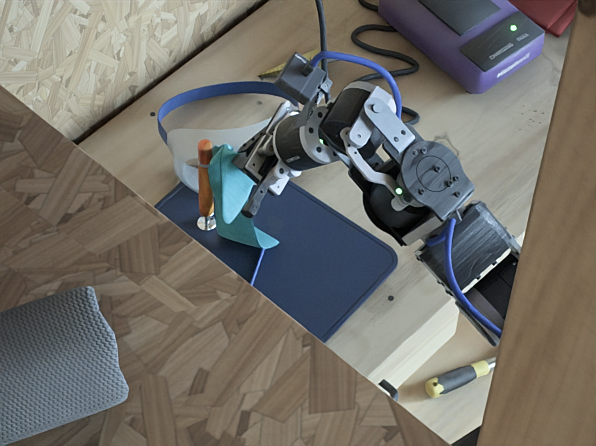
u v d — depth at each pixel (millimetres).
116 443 801
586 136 491
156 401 815
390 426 811
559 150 504
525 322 573
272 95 2069
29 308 781
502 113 2064
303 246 1938
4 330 771
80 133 2026
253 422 810
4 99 920
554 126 499
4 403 761
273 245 1926
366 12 2153
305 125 1681
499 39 2061
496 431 632
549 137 504
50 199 882
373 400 819
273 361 830
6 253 862
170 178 1991
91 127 2037
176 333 837
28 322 774
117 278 855
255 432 807
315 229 1952
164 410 812
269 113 2053
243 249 1933
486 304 1642
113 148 2014
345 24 2140
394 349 1865
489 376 2670
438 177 1626
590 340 552
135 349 831
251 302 849
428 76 2095
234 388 820
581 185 507
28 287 850
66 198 883
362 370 1848
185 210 1962
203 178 1873
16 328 772
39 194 884
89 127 2034
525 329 576
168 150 2015
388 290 1910
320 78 1639
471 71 2042
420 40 2085
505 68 2060
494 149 2032
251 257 1927
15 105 918
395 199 1631
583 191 508
